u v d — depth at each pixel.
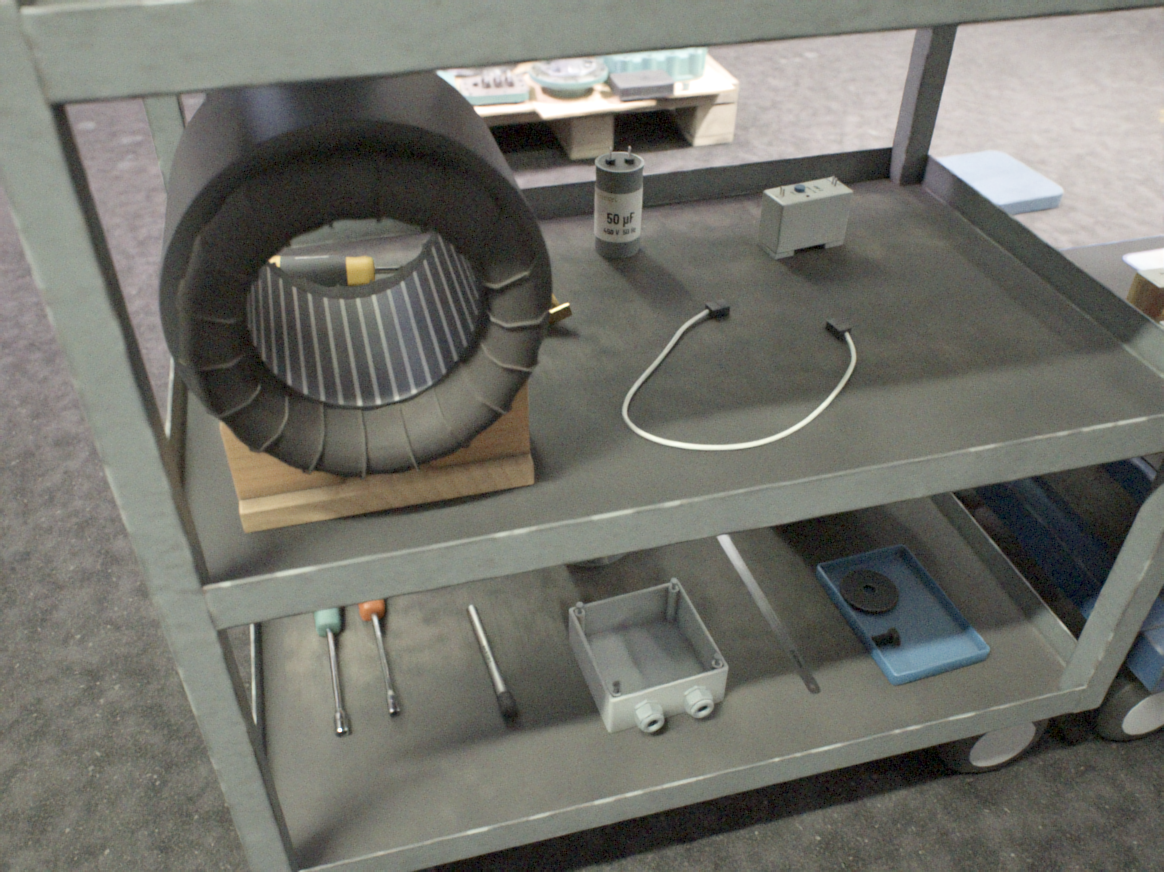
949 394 0.822
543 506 0.718
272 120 0.569
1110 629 0.913
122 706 1.164
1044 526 1.118
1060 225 2.095
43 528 1.396
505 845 0.869
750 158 2.365
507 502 0.722
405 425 0.659
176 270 0.581
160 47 0.426
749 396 0.820
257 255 0.548
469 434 0.658
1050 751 1.114
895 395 0.821
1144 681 1.006
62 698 1.173
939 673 1.010
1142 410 0.804
